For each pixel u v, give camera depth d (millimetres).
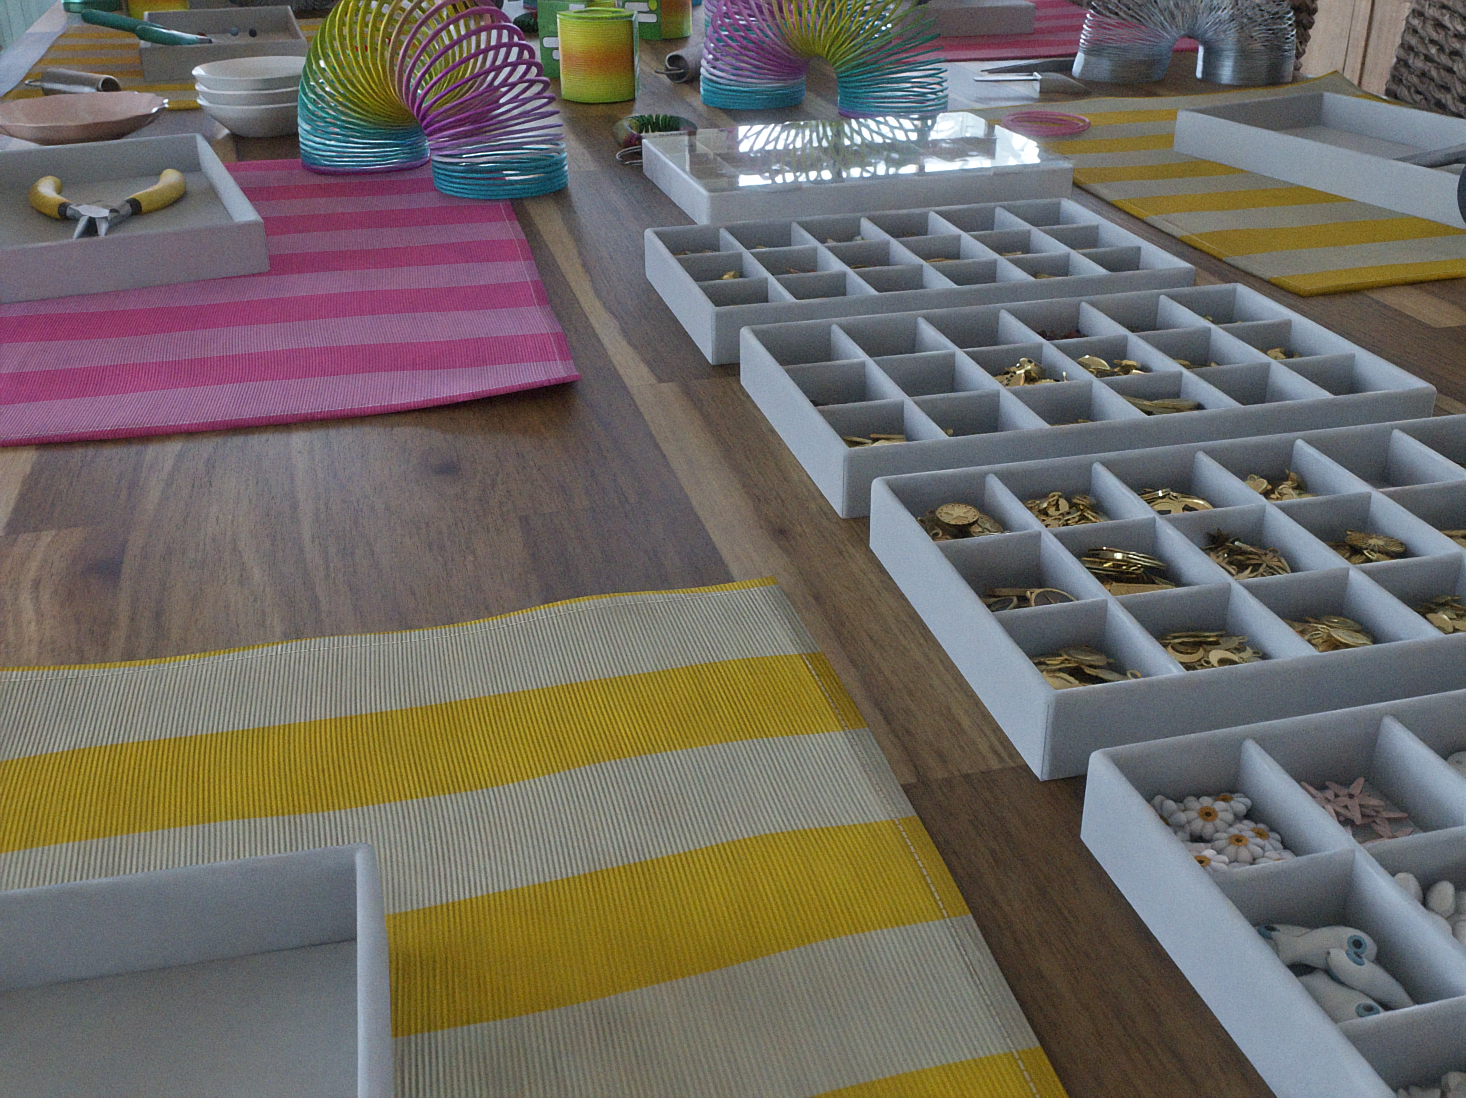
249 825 338
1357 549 445
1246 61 1136
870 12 1070
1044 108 1058
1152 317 616
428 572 448
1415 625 378
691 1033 282
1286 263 720
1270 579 397
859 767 356
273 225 795
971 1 1503
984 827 338
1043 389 524
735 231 711
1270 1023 267
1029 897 317
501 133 819
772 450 528
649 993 291
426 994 291
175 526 477
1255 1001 271
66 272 682
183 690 386
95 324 650
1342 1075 247
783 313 603
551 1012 287
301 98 893
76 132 933
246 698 382
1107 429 489
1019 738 361
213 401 567
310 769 355
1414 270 708
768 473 511
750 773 354
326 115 873
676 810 341
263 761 358
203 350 621
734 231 711
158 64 1175
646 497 494
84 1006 283
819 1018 284
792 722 373
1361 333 635
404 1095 269
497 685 389
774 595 429
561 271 722
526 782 352
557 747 364
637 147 933
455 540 467
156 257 695
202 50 1181
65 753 361
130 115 947
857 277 637
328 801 345
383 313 660
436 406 567
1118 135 982
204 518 482
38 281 679
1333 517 444
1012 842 333
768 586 434
